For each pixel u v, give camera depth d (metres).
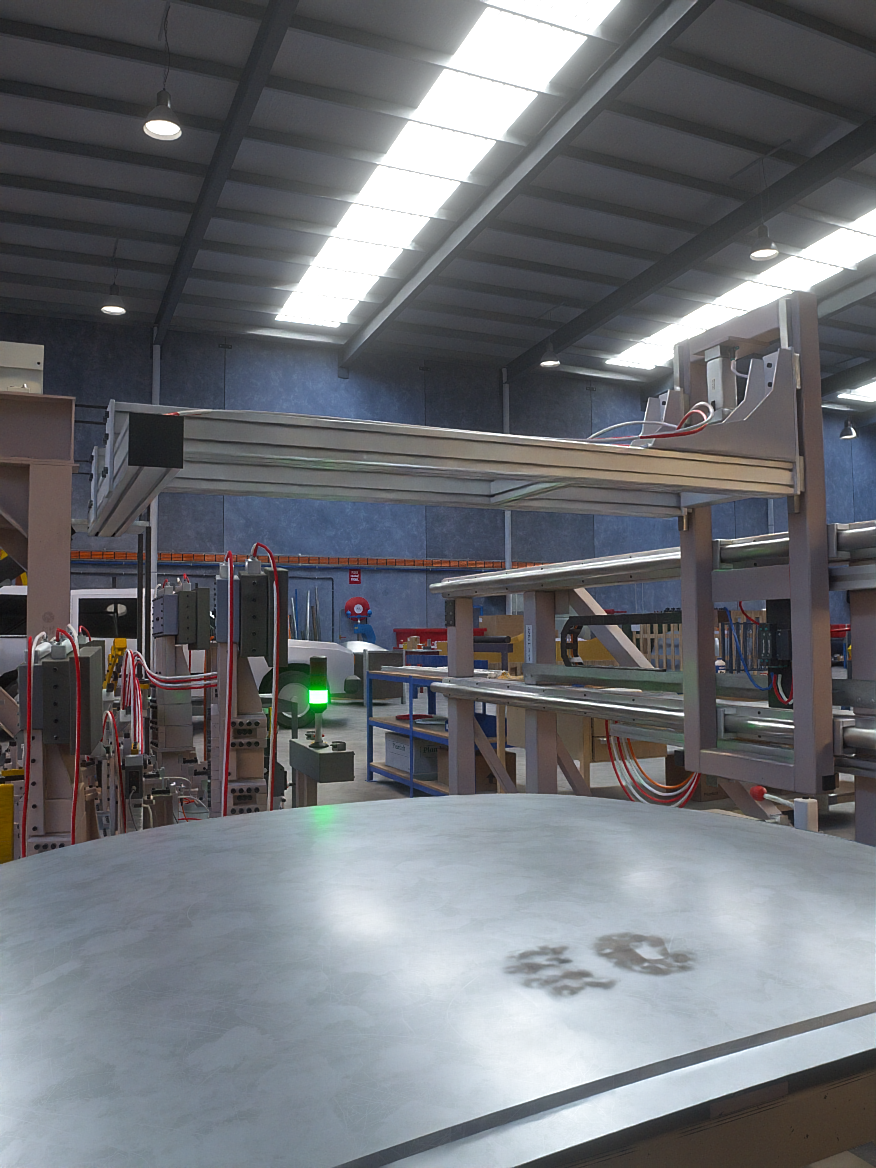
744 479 2.169
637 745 4.892
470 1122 0.617
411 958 0.872
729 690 2.718
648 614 2.973
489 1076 0.668
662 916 0.977
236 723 2.738
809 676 2.240
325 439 1.748
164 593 4.289
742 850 1.266
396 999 0.790
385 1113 0.629
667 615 2.884
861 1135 0.921
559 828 1.392
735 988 0.803
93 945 0.968
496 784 6.148
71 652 2.821
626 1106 0.640
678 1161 0.824
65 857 1.432
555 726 3.791
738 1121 0.855
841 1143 0.908
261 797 2.763
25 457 4.702
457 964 0.856
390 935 0.931
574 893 1.052
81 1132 0.633
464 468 1.865
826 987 0.805
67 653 2.735
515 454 1.916
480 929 0.941
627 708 3.066
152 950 0.934
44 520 4.633
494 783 6.143
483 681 4.198
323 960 0.876
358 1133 0.609
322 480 2.190
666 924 0.953
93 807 3.047
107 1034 0.766
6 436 4.670
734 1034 0.723
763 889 1.073
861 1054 0.967
